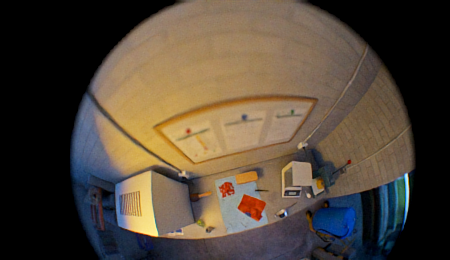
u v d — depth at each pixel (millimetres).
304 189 987
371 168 375
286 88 315
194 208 916
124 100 123
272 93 335
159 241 1333
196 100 286
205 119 369
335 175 887
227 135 511
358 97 301
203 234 817
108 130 140
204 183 1015
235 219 887
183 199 809
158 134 327
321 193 935
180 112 303
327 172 777
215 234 825
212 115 362
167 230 441
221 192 964
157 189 502
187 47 109
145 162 475
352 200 1635
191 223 782
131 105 160
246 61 198
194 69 181
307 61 185
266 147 758
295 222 1609
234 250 1428
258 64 212
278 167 1082
